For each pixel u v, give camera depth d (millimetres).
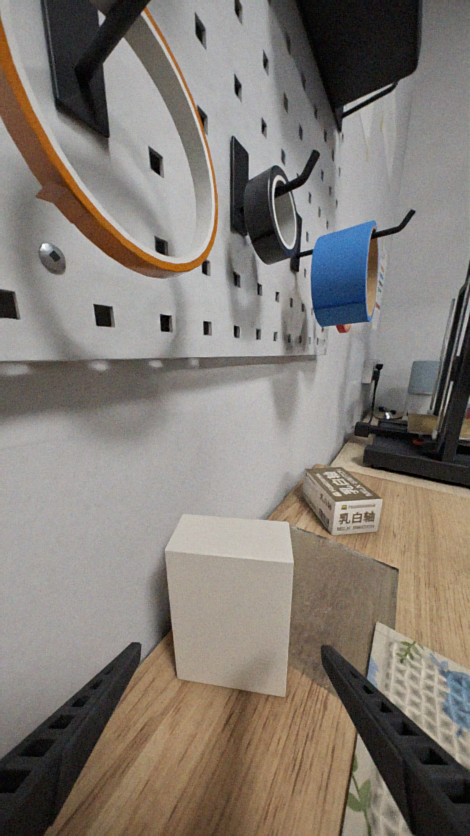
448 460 553
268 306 261
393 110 753
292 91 238
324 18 232
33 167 71
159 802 132
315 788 136
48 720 72
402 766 61
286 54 222
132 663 107
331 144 337
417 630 213
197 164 120
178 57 138
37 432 128
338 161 369
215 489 268
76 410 142
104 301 125
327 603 236
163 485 205
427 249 1125
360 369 958
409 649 197
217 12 155
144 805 131
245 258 216
